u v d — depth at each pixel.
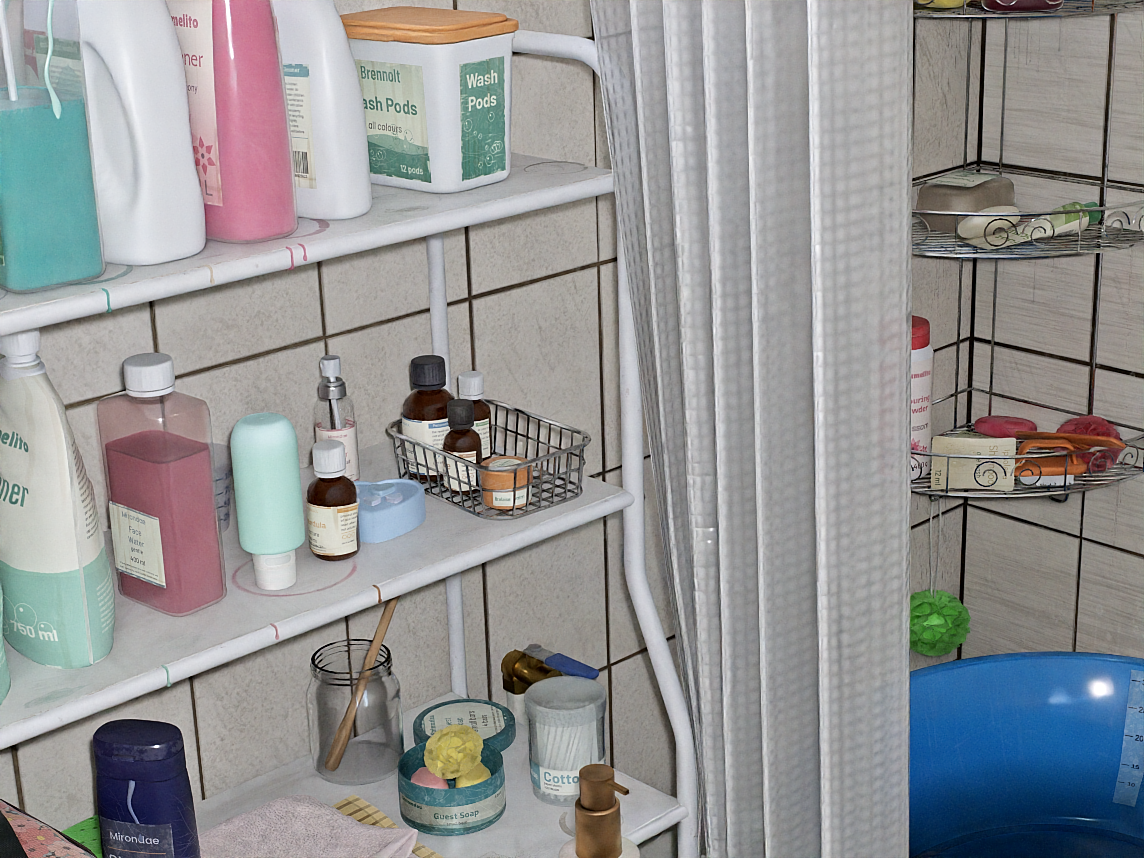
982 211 1.971
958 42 2.077
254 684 1.596
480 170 1.355
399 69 1.327
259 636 1.261
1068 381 2.136
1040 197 2.103
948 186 2.030
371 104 1.357
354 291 1.578
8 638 1.236
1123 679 2.009
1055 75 2.052
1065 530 2.190
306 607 1.296
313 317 1.555
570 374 1.775
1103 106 2.019
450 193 1.350
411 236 1.274
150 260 1.172
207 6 1.174
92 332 1.417
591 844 1.282
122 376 1.443
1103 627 2.184
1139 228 1.964
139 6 1.141
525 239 1.698
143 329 1.446
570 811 1.526
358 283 1.579
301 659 1.625
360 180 1.275
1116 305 2.067
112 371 1.436
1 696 1.172
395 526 1.405
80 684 1.196
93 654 1.217
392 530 1.404
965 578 2.314
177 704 1.546
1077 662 2.019
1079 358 2.119
